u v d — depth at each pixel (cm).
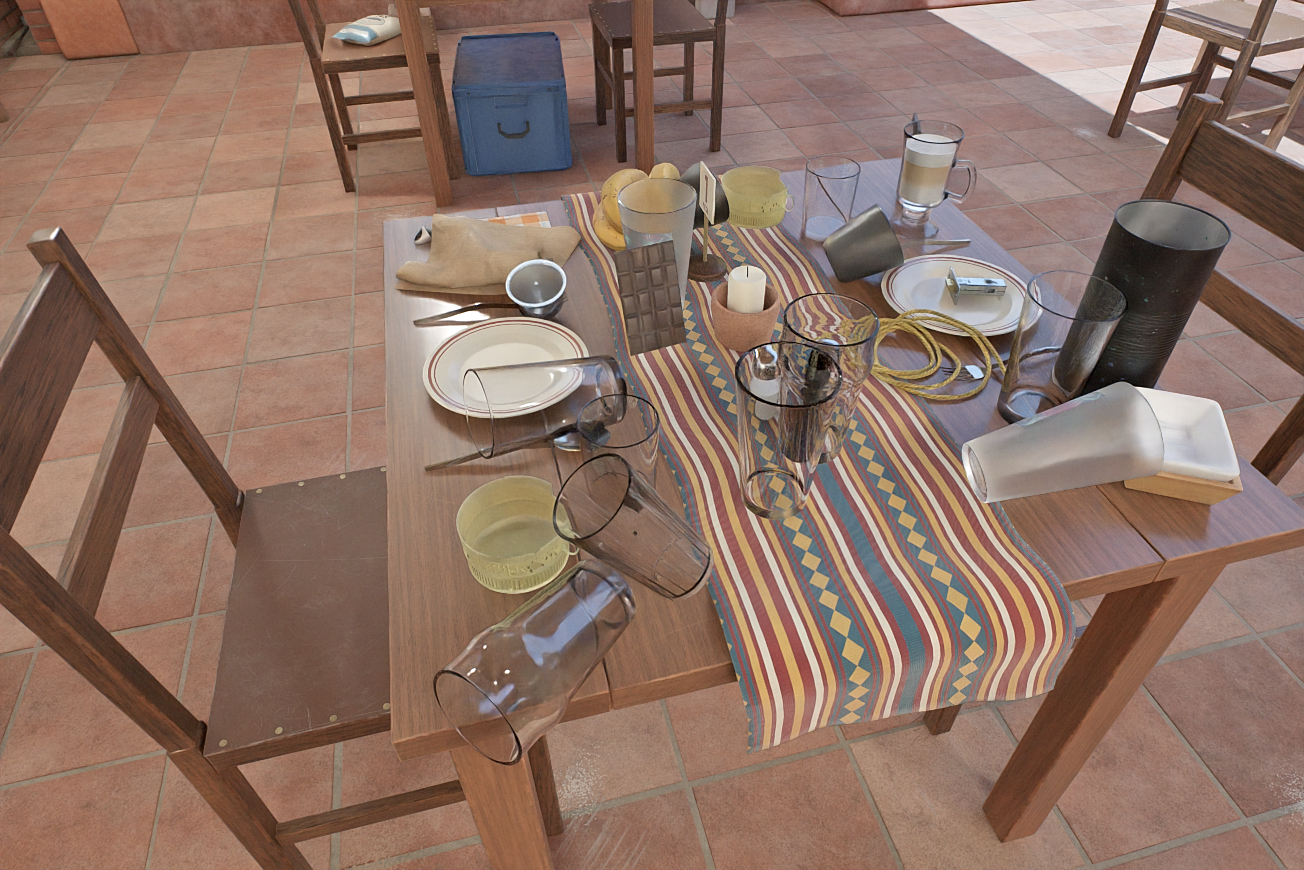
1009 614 69.9
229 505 118.9
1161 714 143.6
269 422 203.6
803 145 325.1
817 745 139.9
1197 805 131.7
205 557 172.1
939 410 89.6
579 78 384.3
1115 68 387.2
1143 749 138.7
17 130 344.1
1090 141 325.0
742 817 130.9
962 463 83.2
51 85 385.0
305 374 217.9
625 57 406.0
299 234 274.9
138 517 180.4
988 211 282.4
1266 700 145.1
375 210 287.4
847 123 341.2
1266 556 169.2
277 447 196.8
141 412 100.2
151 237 274.4
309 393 211.9
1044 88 368.8
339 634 103.6
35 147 330.8
